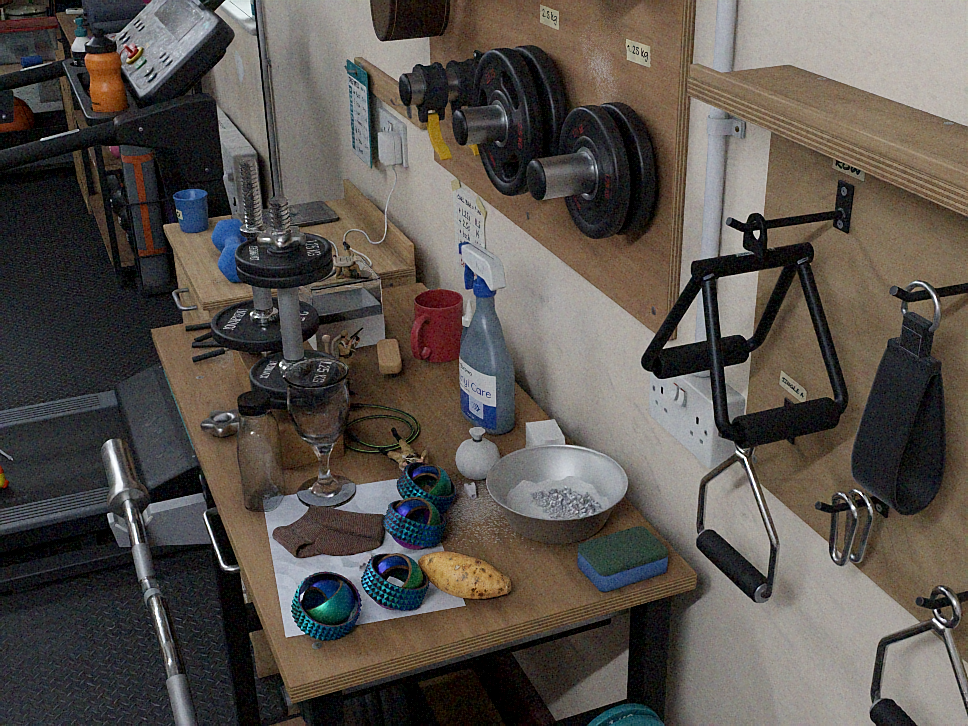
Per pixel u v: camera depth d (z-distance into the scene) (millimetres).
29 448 3183
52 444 3199
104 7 4406
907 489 1027
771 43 1203
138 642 2690
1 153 2455
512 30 1744
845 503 1126
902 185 894
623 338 1636
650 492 1648
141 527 1977
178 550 2974
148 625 2743
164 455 3044
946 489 1057
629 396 1652
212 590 2855
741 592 1466
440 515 1533
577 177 1423
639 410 1632
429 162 2259
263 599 1433
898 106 1035
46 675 2598
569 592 1435
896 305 1074
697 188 1386
